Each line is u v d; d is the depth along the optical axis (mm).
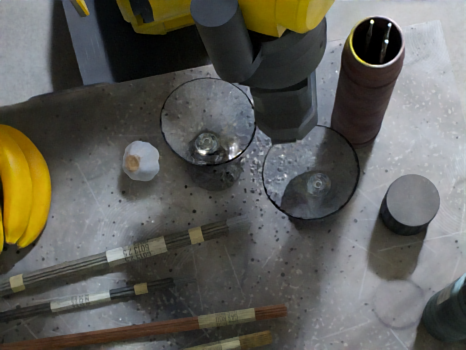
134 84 1367
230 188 1331
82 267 1300
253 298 1300
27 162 1313
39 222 1305
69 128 1358
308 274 1303
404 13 2211
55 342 1286
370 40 1103
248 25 791
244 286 1304
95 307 1307
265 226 1319
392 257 1303
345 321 1289
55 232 1330
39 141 1356
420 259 1301
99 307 1307
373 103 1128
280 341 1287
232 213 1324
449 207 1313
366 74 1042
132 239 1323
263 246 1313
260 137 1343
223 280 1307
